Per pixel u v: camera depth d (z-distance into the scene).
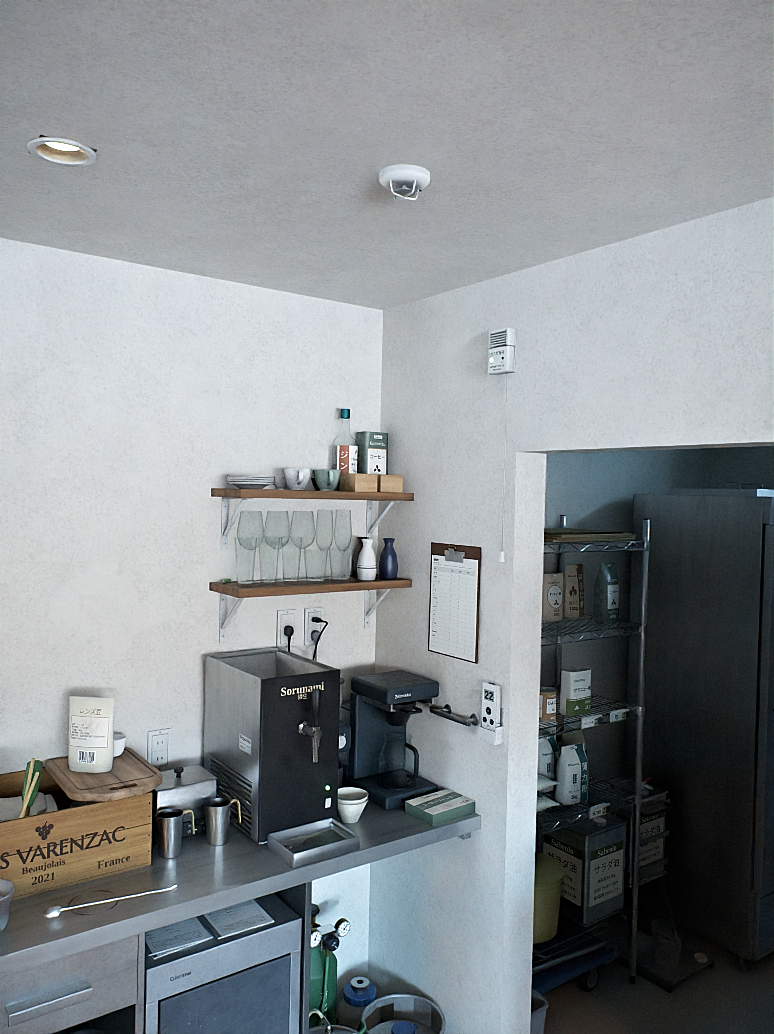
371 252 2.087
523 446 2.207
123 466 2.239
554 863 2.994
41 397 2.107
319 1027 2.343
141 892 1.842
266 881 1.923
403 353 2.647
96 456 2.195
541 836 3.154
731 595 3.239
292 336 2.539
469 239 1.963
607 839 3.040
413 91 1.249
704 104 1.269
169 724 2.342
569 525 3.483
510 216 1.795
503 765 2.263
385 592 2.646
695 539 3.370
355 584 2.470
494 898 2.289
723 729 3.264
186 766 2.377
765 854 3.145
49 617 2.136
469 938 2.374
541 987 2.839
